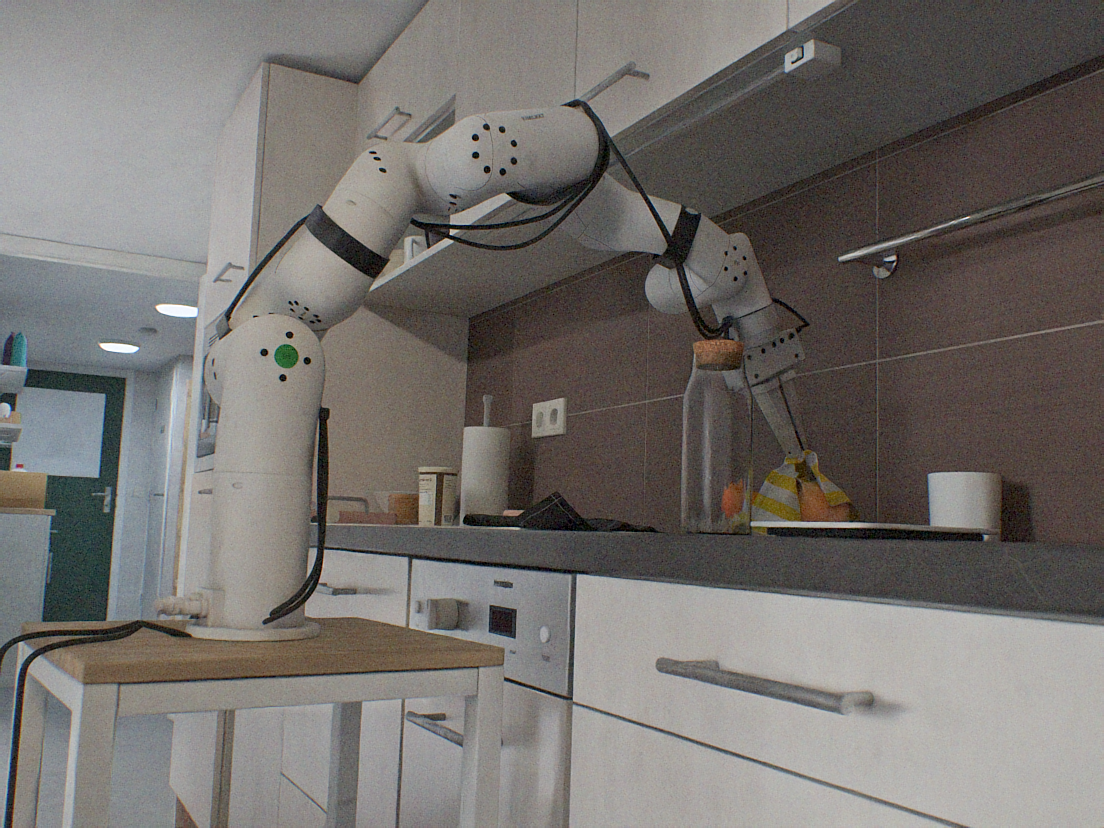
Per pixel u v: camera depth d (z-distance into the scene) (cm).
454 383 279.7
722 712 79.4
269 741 199.3
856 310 153.8
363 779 150.1
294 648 90.3
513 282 241.6
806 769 70.9
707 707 81.1
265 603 96.9
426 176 111.1
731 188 172.1
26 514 534.0
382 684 89.7
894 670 64.8
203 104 295.7
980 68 126.2
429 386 276.2
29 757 101.9
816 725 70.4
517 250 214.3
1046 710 55.4
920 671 63.0
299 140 264.9
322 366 101.9
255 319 100.3
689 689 83.3
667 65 140.4
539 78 175.7
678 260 121.4
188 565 296.4
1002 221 132.2
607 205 121.6
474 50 202.8
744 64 127.6
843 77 129.9
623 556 89.9
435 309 274.0
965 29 116.8
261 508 97.5
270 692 84.3
